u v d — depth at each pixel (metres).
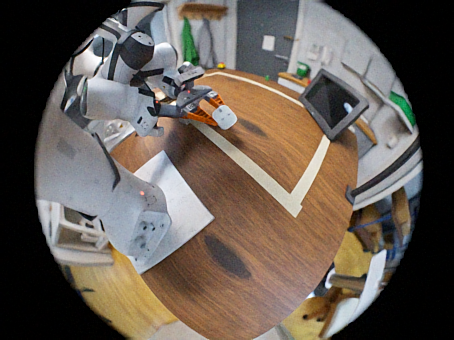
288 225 0.241
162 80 0.245
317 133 0.413
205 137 0.379
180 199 0.259
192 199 0.260
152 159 0.318
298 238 0.222
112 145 0.367
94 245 0.515
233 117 0.291
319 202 0.264
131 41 0.059
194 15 0.464
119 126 0.377
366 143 0.479
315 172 0.313
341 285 0.175
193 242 0.224
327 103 0.369
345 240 0.774
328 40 0.303
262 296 0.154
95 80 0.061
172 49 0.177
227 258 0.208
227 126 0.294
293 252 0.206
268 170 0.316
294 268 0.184
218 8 0.447
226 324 0.107
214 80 0.703
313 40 0.429
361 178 0.491
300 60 0.752
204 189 0.289
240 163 0.327
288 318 0.397
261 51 0.970
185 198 0.260
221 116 0.285
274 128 0.408
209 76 0.775
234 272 0.191
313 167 0.322
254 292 0.162
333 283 0.231
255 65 1.215
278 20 0.433
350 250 0.683
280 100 0.544
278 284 0.167
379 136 0.351
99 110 0.099
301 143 0.374
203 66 1.315
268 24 0.551
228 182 0.299
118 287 0.454
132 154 0.352
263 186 0.293
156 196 0.225
